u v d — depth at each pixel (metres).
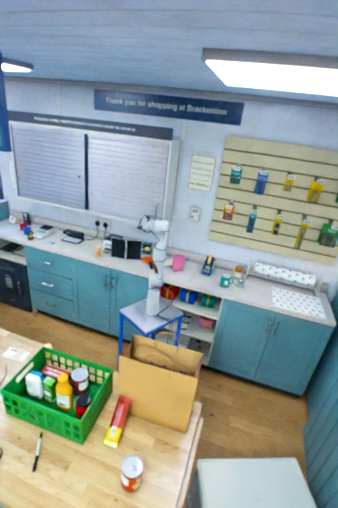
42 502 0.946
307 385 2.614
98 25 0.798
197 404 1.358
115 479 1.036
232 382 2.640
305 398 2.549
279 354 2.354
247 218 2.453
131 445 1.154
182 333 2.634
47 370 1.362
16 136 2.633
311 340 2.211
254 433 2.209
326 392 1.888
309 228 2.322
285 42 0.755
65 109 2.620
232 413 2.350
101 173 2.529
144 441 1.174
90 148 2.468
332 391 1.800
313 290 2.502
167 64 1.289
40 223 3.225
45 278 2.896
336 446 1.561
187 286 2.385
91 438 1.163
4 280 3.160
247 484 1.501
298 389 2.424
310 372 2.321
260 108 2.122
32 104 2.707
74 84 2.503
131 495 0.995
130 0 0.591
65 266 2.743
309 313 2.168
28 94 2.680
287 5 0.523
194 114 2.284
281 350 2.333
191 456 1.175
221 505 1.403
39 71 2.068
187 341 2.835
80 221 3.054
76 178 2.706
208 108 2.234
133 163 2.396
